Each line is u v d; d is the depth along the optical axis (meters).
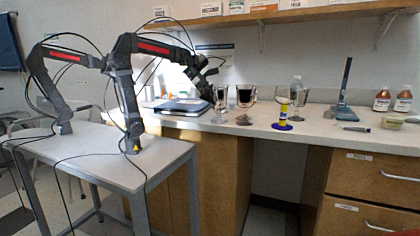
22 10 2.025
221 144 0.927
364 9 0.870
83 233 1.414
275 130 0.802
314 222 0.915
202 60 0.859
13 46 2.132
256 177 1.585
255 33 1.275
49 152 0.822
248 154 1.263
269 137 0.809
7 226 1.486
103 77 1.880
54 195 1.824
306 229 1.093
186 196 1.111
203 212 1.099
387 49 1.055
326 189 0.805
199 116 1.010
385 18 1.022
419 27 0.982
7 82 2.526
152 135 0.983
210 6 1.164
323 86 1.220
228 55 1.375
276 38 1.238
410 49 1.021
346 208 0.797
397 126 0.769
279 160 1.470
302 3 1.015
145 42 0.711
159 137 0.956
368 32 1.064
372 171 0.722
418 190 0.684
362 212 0.778
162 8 1.274
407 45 1.020
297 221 1.476
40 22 1.978
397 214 0.733
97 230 1.437
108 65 1.089
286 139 0.785
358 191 0.761
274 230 1.404
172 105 1.108
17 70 2.289
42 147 0.871
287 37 1.214
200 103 1.140
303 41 1.189
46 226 1.159
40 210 1.120
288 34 1.207
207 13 1.183
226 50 1.369
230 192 0.990
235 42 1.338
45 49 0.894
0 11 2.163
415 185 0.684
